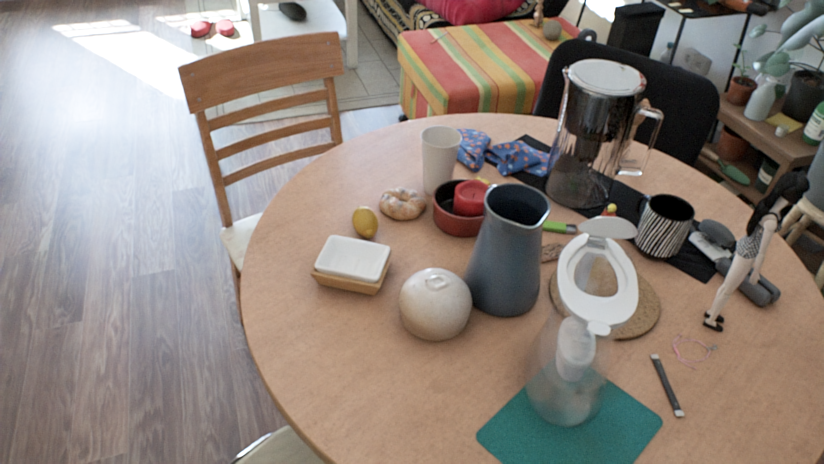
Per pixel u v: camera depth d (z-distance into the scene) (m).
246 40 3.528
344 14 3.893
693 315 1.012
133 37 3.515
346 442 0.811
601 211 1.220
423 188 1.254
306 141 2.722
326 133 2.780
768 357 0.949
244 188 2.436
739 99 2.283
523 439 0.822
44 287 1.981
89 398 1.669
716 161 2.408
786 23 1.660
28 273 2.026
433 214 1.167
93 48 3.383
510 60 2.419
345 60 3.370
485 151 1.361
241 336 1.858
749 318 1.012
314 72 1.493
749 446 0.828
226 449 1.570
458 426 0.836
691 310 1.021
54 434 1.582
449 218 1.119
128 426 1.609
